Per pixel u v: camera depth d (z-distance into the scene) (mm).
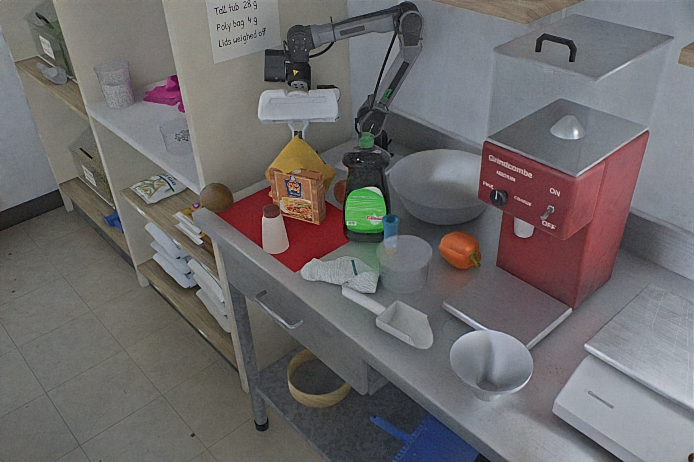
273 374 2012
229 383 2285
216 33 1555
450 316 1270
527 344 1163
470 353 1117
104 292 2722
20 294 2733
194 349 2429
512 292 1279
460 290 1290
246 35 1615
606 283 1331
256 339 2153
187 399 2234
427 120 1758
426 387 1127
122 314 2605
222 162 1737
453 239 1357
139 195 2381
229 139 1720
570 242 1173
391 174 1536
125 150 2404
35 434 2139
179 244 2171
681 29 1154
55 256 2944
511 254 1303
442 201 1603
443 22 1568
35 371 2370
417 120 1760
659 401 979
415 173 1611
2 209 3094
